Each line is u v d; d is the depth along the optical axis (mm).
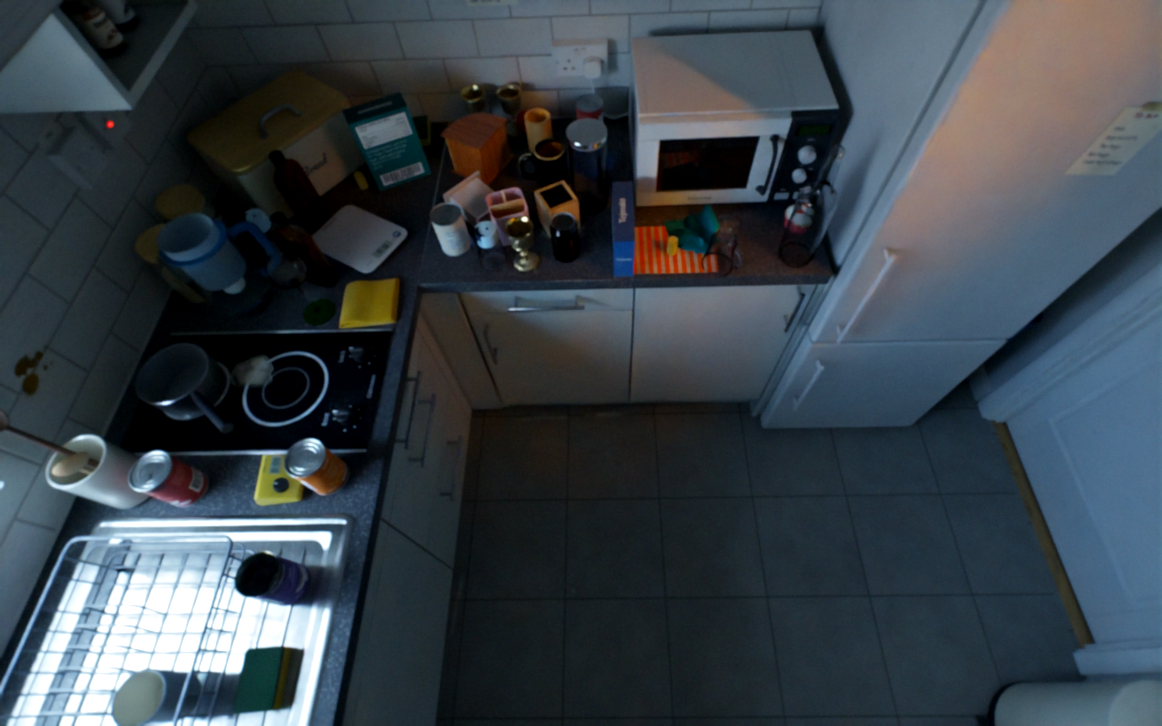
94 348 1168
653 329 1614
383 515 1226
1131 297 1502
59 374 1093
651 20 1420
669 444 2100
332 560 1038
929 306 1403
